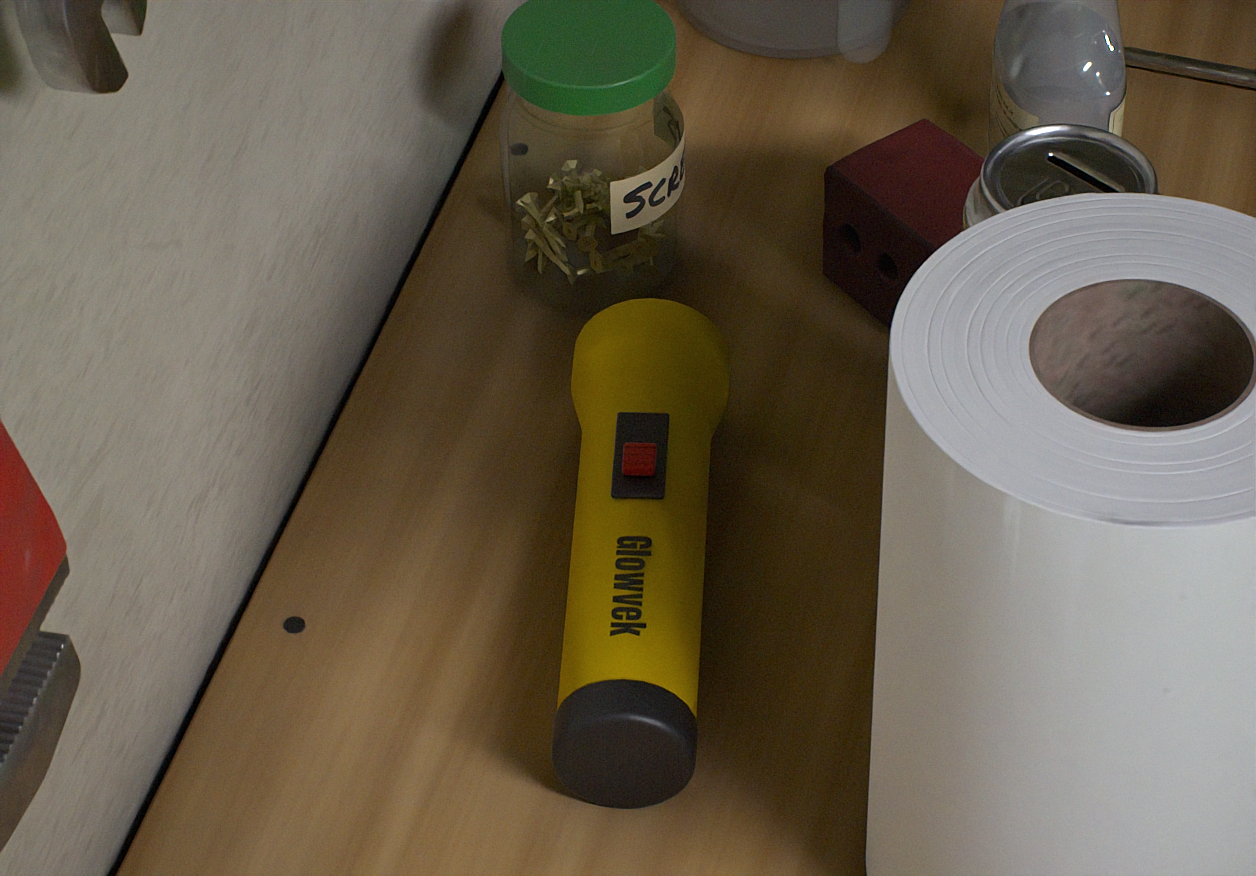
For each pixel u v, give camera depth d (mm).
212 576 1135
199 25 1034
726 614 1153
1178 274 946
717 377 1186
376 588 1166
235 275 1107
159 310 1042
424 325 1267
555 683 1131
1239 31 1395
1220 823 956
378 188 1248
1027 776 946
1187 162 1331
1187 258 951
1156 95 1364
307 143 1157
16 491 807
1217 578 885
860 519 1186
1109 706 917
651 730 1062
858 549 1175
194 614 1123
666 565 1109
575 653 1089
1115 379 968
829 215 1261
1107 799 943
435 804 1093
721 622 1151
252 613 1158
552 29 1223
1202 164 1330
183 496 1092
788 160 1336
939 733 961
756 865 1072
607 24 1224
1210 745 931
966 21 1403
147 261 1024
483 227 1309
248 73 1086
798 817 1086
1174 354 957
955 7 1411
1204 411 962
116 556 1041
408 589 1165
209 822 1089
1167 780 937
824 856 1074
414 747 1111
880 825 1027
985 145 1341
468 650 1143
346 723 1120
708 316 1268
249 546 1168
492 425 1226
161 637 1094
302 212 1165
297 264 1169
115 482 1029
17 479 807
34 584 825
